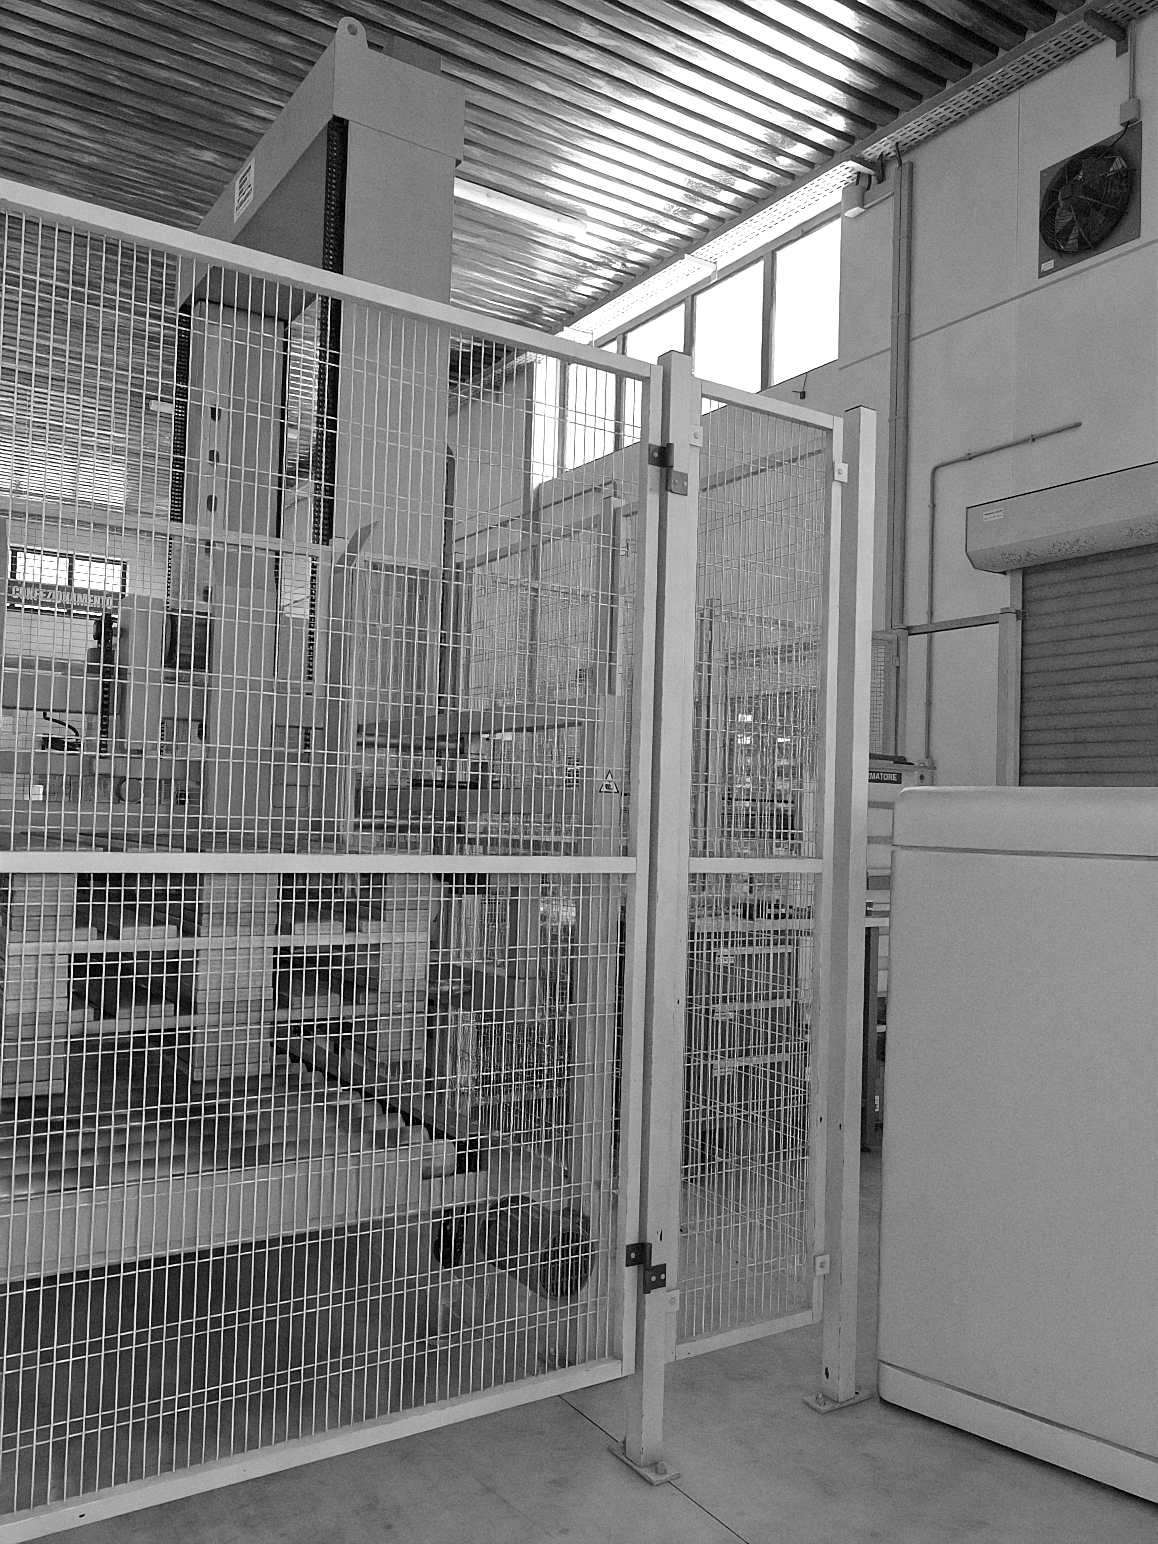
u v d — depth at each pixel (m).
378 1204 2.459
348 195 4.175
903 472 6.911
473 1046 4.323
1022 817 2.441
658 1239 2.295
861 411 2.619
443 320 2.084
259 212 4.872
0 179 1.706
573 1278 2.506
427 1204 2.530
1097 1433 2.270
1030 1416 2.360
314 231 5.018
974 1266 2.447
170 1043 2.505
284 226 4.982
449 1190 2.558
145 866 1.802
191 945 2.272
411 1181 2.499
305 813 3.746
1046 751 6.015
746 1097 4.223
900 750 5.517
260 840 3.026
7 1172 2.354
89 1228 2.158
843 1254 2.558
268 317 6.100
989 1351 2.415
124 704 3.402
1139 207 5.770
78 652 18.381
